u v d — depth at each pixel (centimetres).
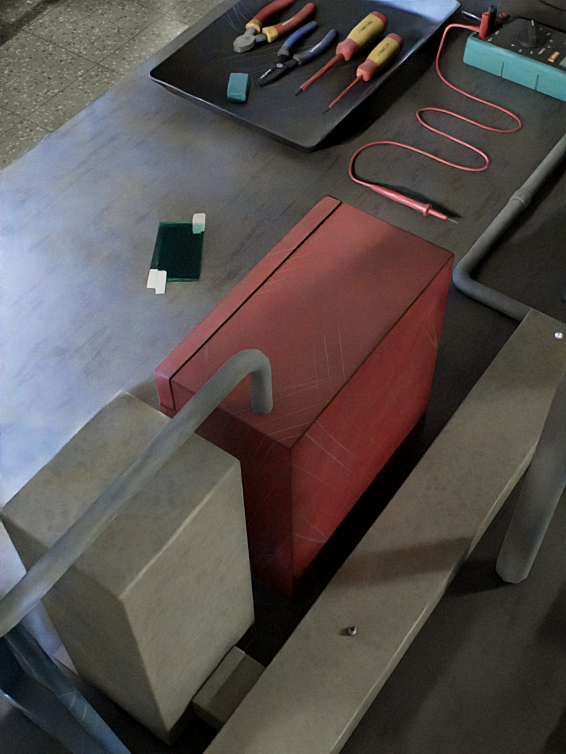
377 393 82.6
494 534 96.2
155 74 136.8
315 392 73.9
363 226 84.5
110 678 79.5
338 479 84.9
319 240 83.6
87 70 282.5
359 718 84.4
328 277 81.0
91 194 126.4
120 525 63.5
